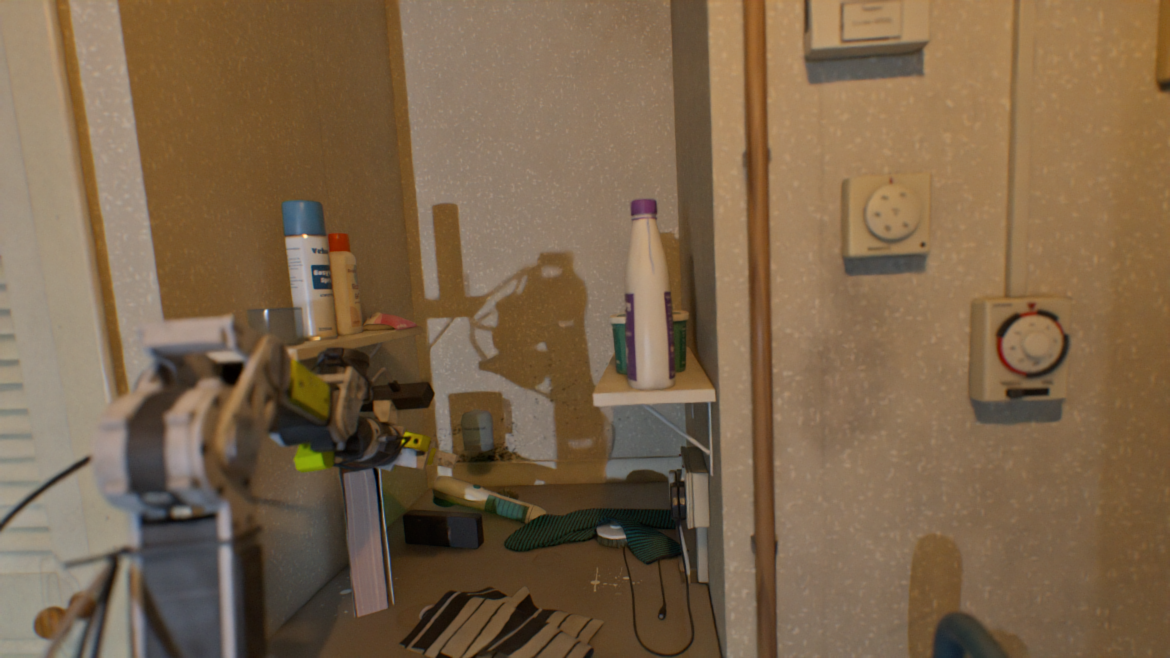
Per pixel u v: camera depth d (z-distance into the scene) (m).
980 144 0.624
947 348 0.652
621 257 1.402
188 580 0.401
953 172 0.629
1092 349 0.643
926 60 0.616
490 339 1.446
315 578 0.989
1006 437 0.661
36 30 0.642
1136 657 0.684
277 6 0.952
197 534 0.404
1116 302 0.636
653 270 0.705
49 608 0.706
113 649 0.733
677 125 1.252
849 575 0.692
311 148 1.032
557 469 1.459
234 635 0.403
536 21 1.346
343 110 1.149
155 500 0.384
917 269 0.644
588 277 1.412
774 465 0.681
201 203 0.771
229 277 0.817
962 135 0.624
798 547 0.691
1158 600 0.674
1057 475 0.663
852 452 0.673
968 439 0.664
